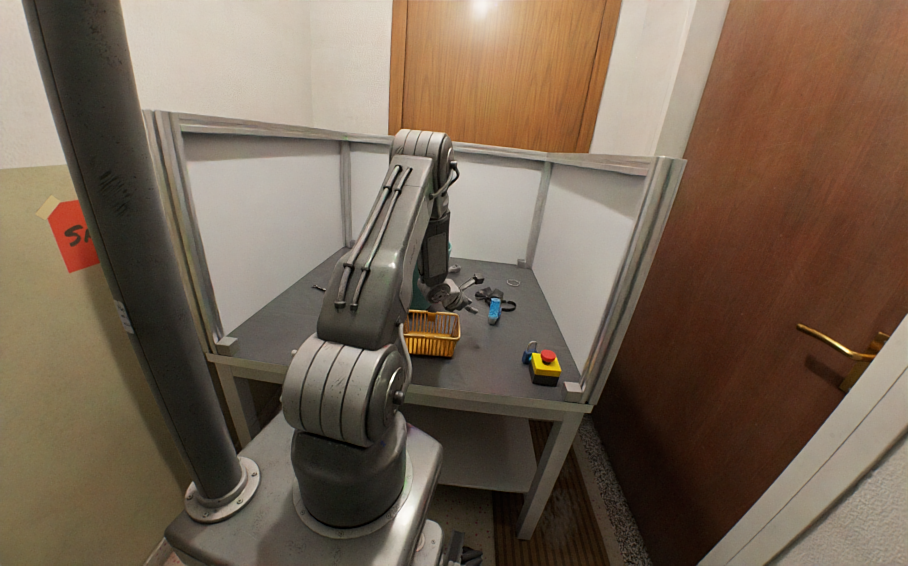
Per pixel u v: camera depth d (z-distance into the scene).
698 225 1.021
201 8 0.806
